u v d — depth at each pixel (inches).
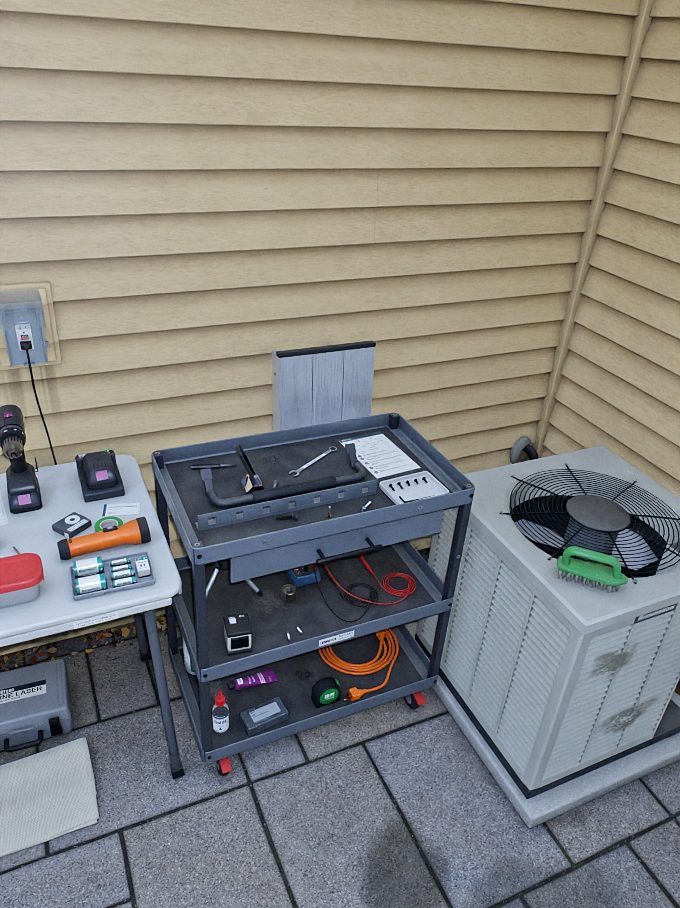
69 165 62.57
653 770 80.23
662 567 74.87
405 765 79.33
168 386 77.46
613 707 72.50
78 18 58.08
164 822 71.92
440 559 83.45
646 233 83.86
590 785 76.46
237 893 66.49
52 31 57.64
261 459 74.27
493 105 77.14
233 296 75.70
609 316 91.39
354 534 65.70
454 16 70.63
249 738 73.96
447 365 93.12
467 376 95.13
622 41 79.77
